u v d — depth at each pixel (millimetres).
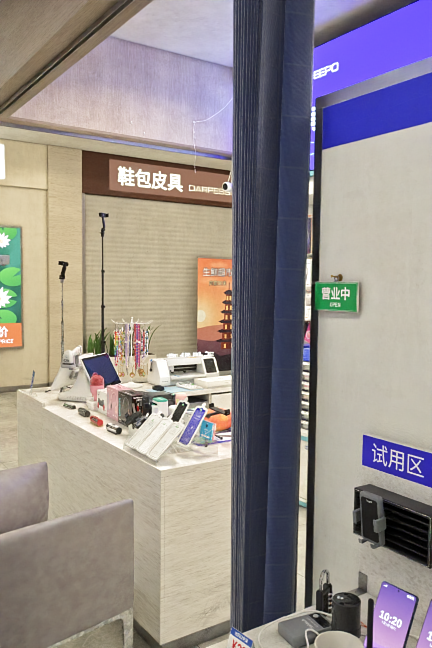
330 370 1467
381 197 1321
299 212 1452
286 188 1444
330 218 1451
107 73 4066
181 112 4402
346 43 3710
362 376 1382
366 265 1362
